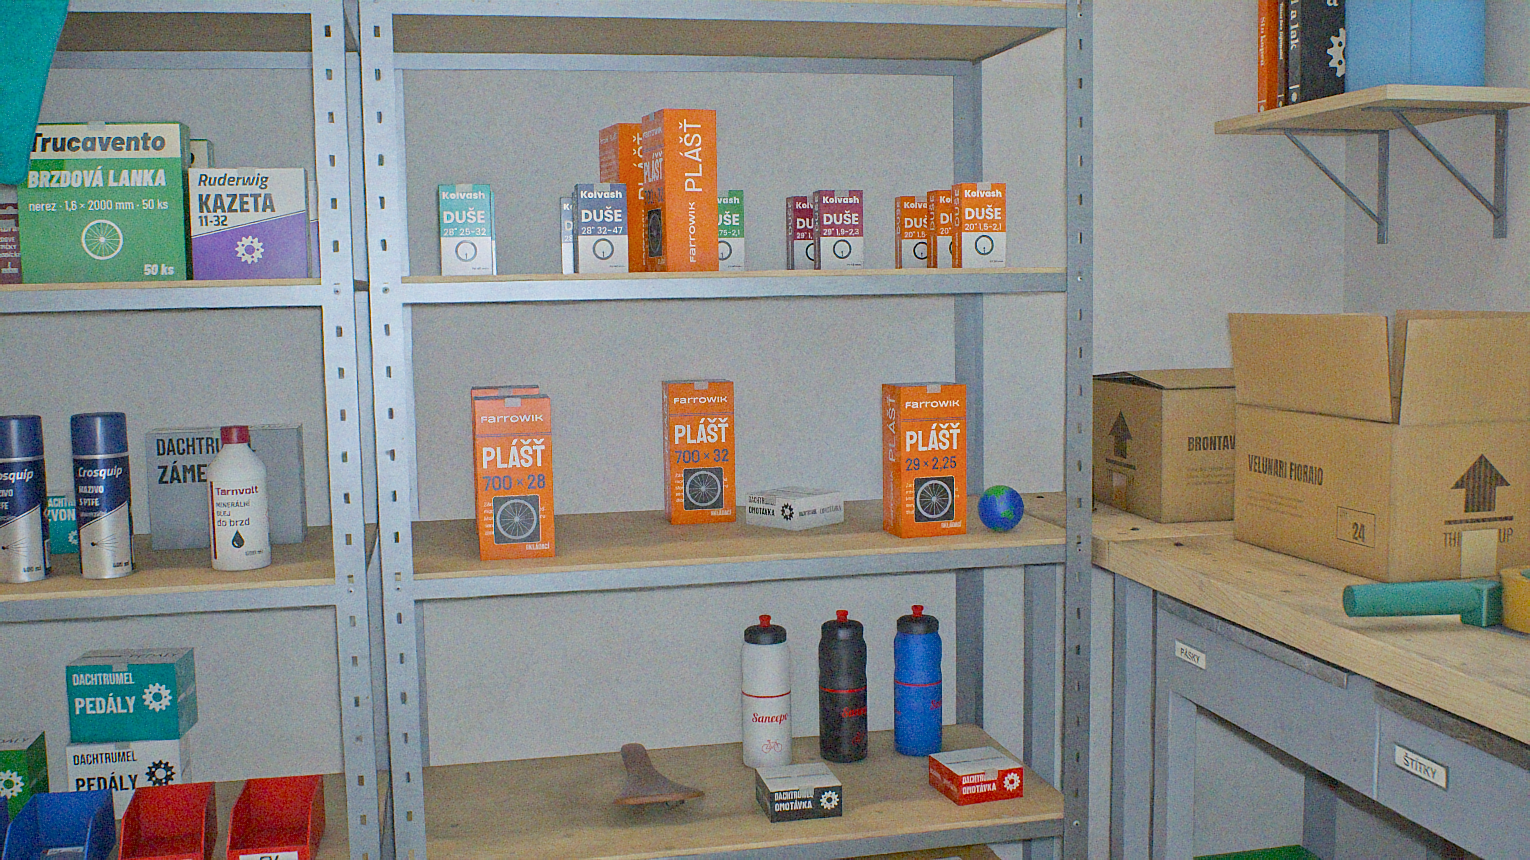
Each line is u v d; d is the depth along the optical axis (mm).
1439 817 1339
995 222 1934
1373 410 1617
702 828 1953
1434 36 1980
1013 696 2427
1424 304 2274
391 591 1766
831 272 1849
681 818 1992
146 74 2058
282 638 2172
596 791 2106
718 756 2257
